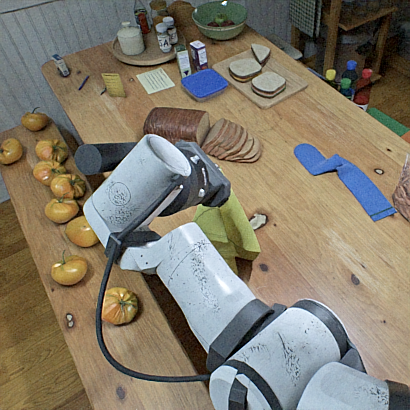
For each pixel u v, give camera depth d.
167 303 1.743
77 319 1.231
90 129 1.355
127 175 0.434
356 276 1.009
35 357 1.584
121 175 0.438
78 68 1.590
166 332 1.210
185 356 1.165
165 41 1.575
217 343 0.373
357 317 0.940
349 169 1.241
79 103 1.445
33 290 1.771
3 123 1.863
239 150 1.231
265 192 1.186
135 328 1.216
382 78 2.885
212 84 1.468
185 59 1.505
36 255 1.375
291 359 0.354
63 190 1.470
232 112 1.429
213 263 0.420
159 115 1.254
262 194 1.181
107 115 1.404
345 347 0.398
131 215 0.450
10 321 1.677
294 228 1.102
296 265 1.026
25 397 1.491
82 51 1.672
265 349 0.358
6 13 1.606
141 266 0.425
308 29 2.243
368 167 1.261
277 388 0.333
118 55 1.583
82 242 1.361
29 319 1.684
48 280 1.315
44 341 1.626
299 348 0.364
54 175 1.543
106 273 0.419
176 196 0.509
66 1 1.707
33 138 1.758
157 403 1.083
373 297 0.973
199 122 1.247
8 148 1.598
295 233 1.091
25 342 1.621
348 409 0.315
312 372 0.360
